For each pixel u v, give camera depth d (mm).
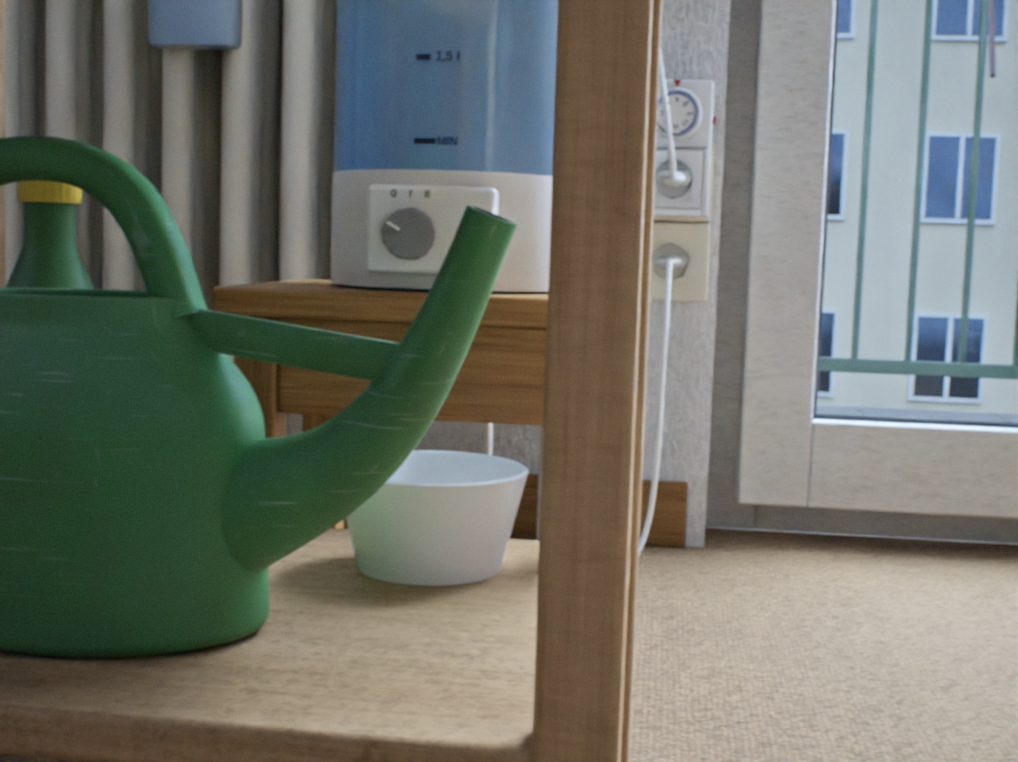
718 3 1291
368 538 605
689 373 1333
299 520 491
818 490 1368
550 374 391
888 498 1360
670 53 1302
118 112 1227
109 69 1223
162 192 1232
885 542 1398
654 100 650
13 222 1258
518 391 791
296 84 1202
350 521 615
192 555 483
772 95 1332
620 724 402
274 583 596
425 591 591
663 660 971
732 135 1400
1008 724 855
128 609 476
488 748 411
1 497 472
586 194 383
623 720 685
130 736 424
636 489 671
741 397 1392
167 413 477
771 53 1328
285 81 1205
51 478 469
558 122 383
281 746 418
